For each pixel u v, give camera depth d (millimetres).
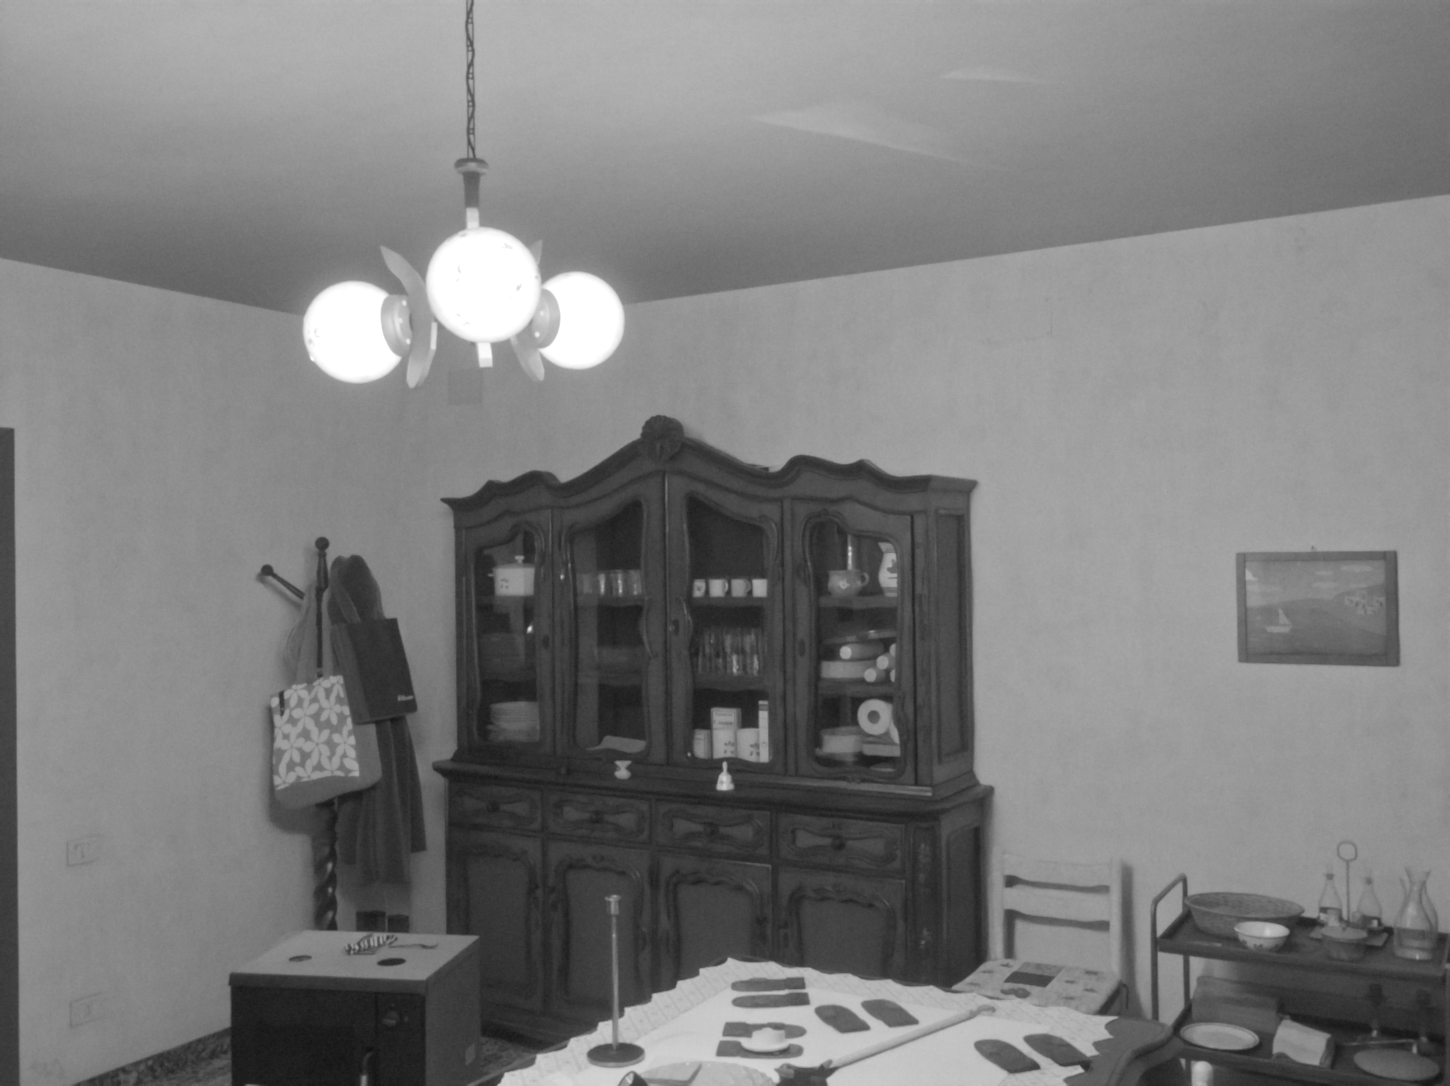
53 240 3938
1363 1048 3508
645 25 2422
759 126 2995
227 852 4831
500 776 4705
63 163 3194
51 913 4255
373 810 4778
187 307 4730
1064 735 4189
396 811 4731
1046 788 4217
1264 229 3894
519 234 3947
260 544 4983
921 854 3976
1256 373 3904
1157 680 4044
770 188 3496
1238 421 3929
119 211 3629
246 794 4907
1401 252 3711
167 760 4626
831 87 2754
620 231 3928
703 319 4872
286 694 4768
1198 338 3987
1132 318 4086
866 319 4540
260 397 4995
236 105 2810
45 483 4264
